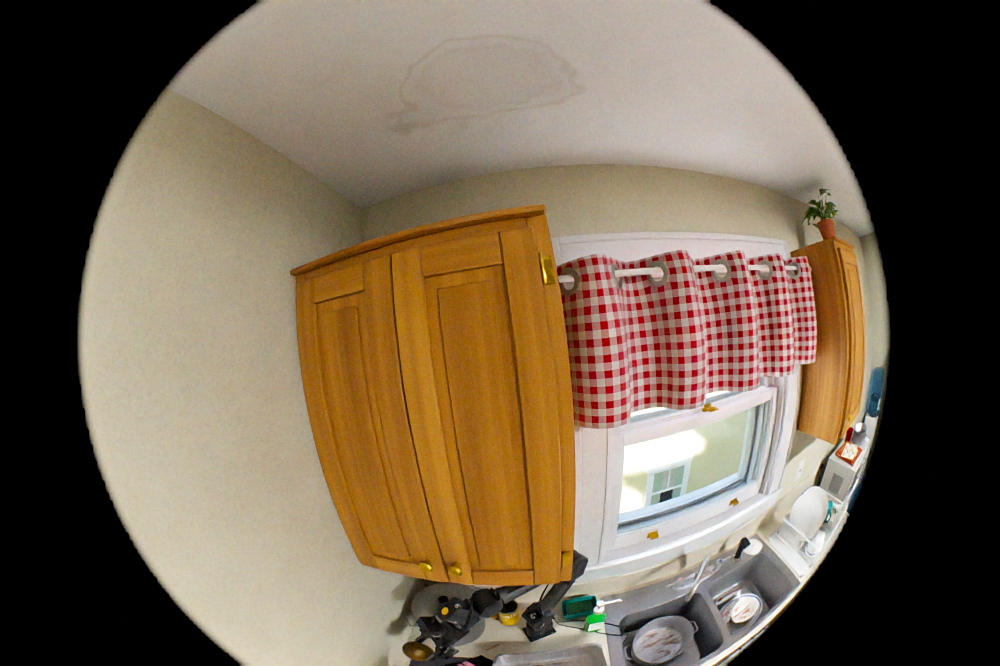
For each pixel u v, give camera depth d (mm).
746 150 379
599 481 665
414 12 159
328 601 323
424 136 508
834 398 283
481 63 302
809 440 470
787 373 425
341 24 138
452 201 738
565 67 305
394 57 254
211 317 279
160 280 166
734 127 313
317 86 259
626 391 538
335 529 467
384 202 775
